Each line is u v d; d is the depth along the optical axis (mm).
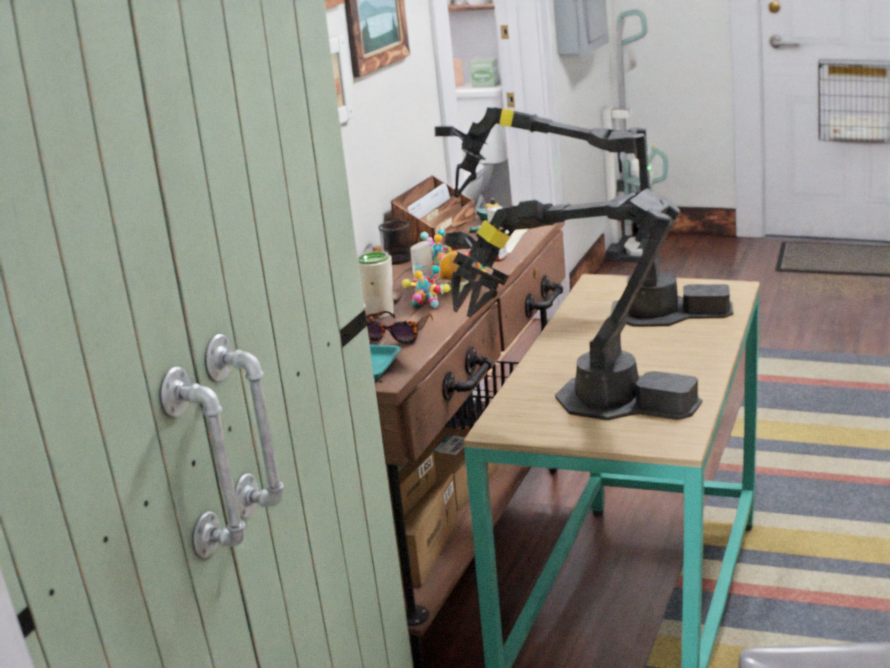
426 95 3372
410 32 3235
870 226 5228
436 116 3452
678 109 5370
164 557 1511
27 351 1239
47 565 1293
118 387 1396
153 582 1491
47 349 1270
